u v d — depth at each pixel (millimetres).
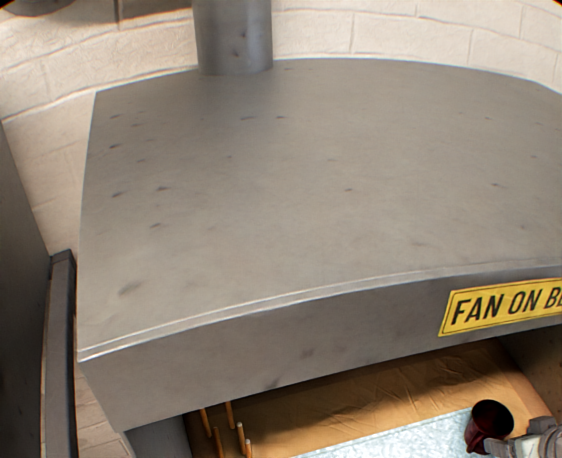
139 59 451
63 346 531
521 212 234
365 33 489
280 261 200
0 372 380
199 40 394
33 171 542
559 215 237
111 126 337
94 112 380
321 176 248
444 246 208
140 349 179
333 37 490
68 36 376
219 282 193
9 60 367
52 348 531
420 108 346
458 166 266
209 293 189
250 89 379
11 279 444
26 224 521
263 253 203
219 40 384
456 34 496
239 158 267
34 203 590
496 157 284
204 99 364
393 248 205
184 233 216
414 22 474
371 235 211
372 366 1007
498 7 438
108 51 422
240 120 315
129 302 189
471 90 422
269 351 205
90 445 1156
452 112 347
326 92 368
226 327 185
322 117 316
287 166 257
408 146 282
